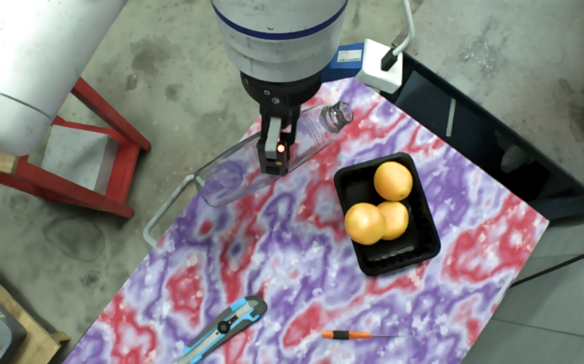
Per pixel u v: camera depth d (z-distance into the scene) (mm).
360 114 854
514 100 880
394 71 371
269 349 769
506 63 896
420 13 918
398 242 805
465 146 1285
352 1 1903
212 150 1769
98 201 1390
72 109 1805
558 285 926
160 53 1854
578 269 891
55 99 259
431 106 1309
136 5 1902
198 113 1800
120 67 1842
